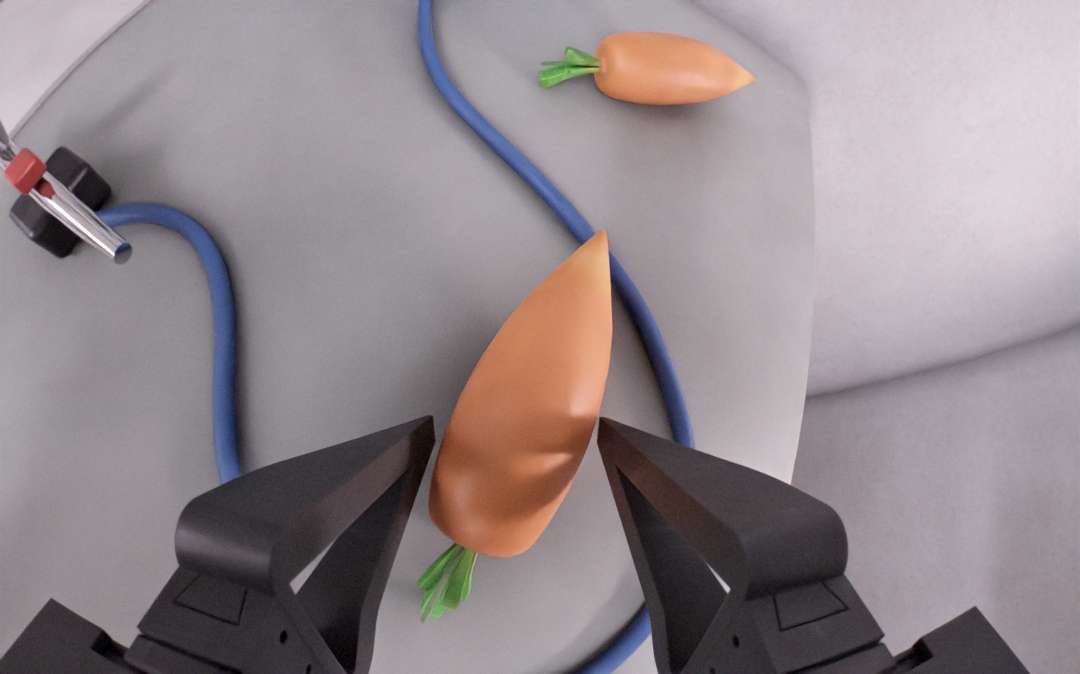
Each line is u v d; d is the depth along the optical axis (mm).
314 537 54
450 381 139
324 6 184
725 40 285
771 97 272
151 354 109
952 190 317
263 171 144
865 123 321
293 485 60
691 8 291
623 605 127
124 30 143
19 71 109
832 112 332
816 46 286
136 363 106
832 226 451
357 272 143
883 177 357
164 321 115
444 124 175
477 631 112
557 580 125
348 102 166
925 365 576
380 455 81
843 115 328
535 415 101
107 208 117
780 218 220
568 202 170
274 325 128
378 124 166
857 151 351
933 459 497
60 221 84
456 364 142
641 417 154
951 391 516
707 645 52
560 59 213
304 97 161
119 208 110
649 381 160
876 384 696
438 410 135
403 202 157
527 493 98
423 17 185
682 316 175
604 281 129
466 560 103
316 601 66
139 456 97
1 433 75
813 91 324
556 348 109
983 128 246
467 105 173
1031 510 295
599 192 186
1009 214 289
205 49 154
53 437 85
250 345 123
